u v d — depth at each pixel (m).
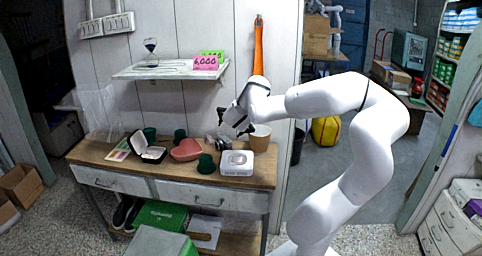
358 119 0.377
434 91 3.162
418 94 2.409
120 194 1.523
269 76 0.977
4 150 1.721
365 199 0.437
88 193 1.185
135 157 1.043
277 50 0.916
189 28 0.927
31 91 2.057
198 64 0.815
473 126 0.862
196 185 0.944
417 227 1.298
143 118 1.200
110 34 0.987
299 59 0.918
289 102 0.542
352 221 1.546
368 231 1.446
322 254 0.628
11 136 1.621
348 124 2.801
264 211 0.948
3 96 1.368
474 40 0.748
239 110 0.785
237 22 0.885
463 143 0.921
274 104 0.676
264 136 0.975
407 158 2.133
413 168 1.982
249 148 1.092
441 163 1.014
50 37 2.202
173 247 0.985
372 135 0.349
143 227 1.084
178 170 0.962
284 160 1.182
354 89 0.445
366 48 4.581
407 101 2.425
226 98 1.063
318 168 2.099
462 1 2.507
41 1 1.901
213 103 1.087
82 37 0.981
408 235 1.332
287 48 0.904
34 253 1.196
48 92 2.355
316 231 0.461
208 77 0.766
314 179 1.973
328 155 2.264
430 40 3.499
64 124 2.269
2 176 1.532
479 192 0.907
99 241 1.412
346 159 2.193
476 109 0.782
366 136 0.355
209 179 0.914
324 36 2.226
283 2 0.815
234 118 0.842
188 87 1.067
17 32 1.712
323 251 0.618
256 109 0.660
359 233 1.444
